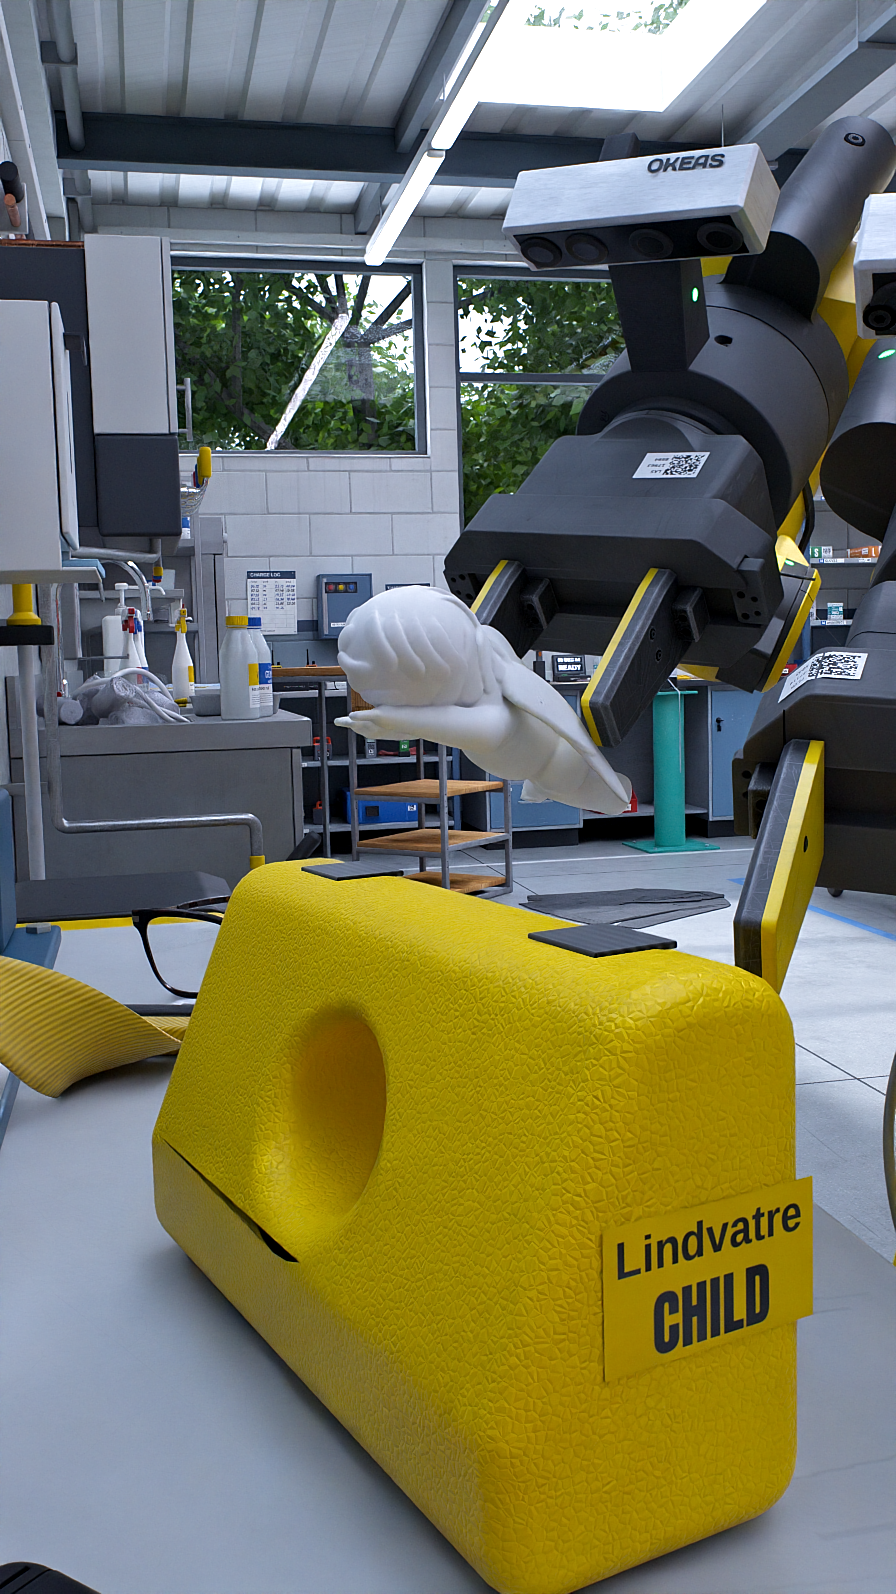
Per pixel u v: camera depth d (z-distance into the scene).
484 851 7.428
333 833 7.835
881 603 0.356
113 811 2.683
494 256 7.750
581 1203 0.245
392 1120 0.300
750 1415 0.265
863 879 0.343
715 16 5.653
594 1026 0.253
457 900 0.344
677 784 7.304
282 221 7.498
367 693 0.416
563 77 6.145
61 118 6.118
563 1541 0.246
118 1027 0.562
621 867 6.743
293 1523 0.280
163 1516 0.283
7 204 2.790
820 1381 0.328
